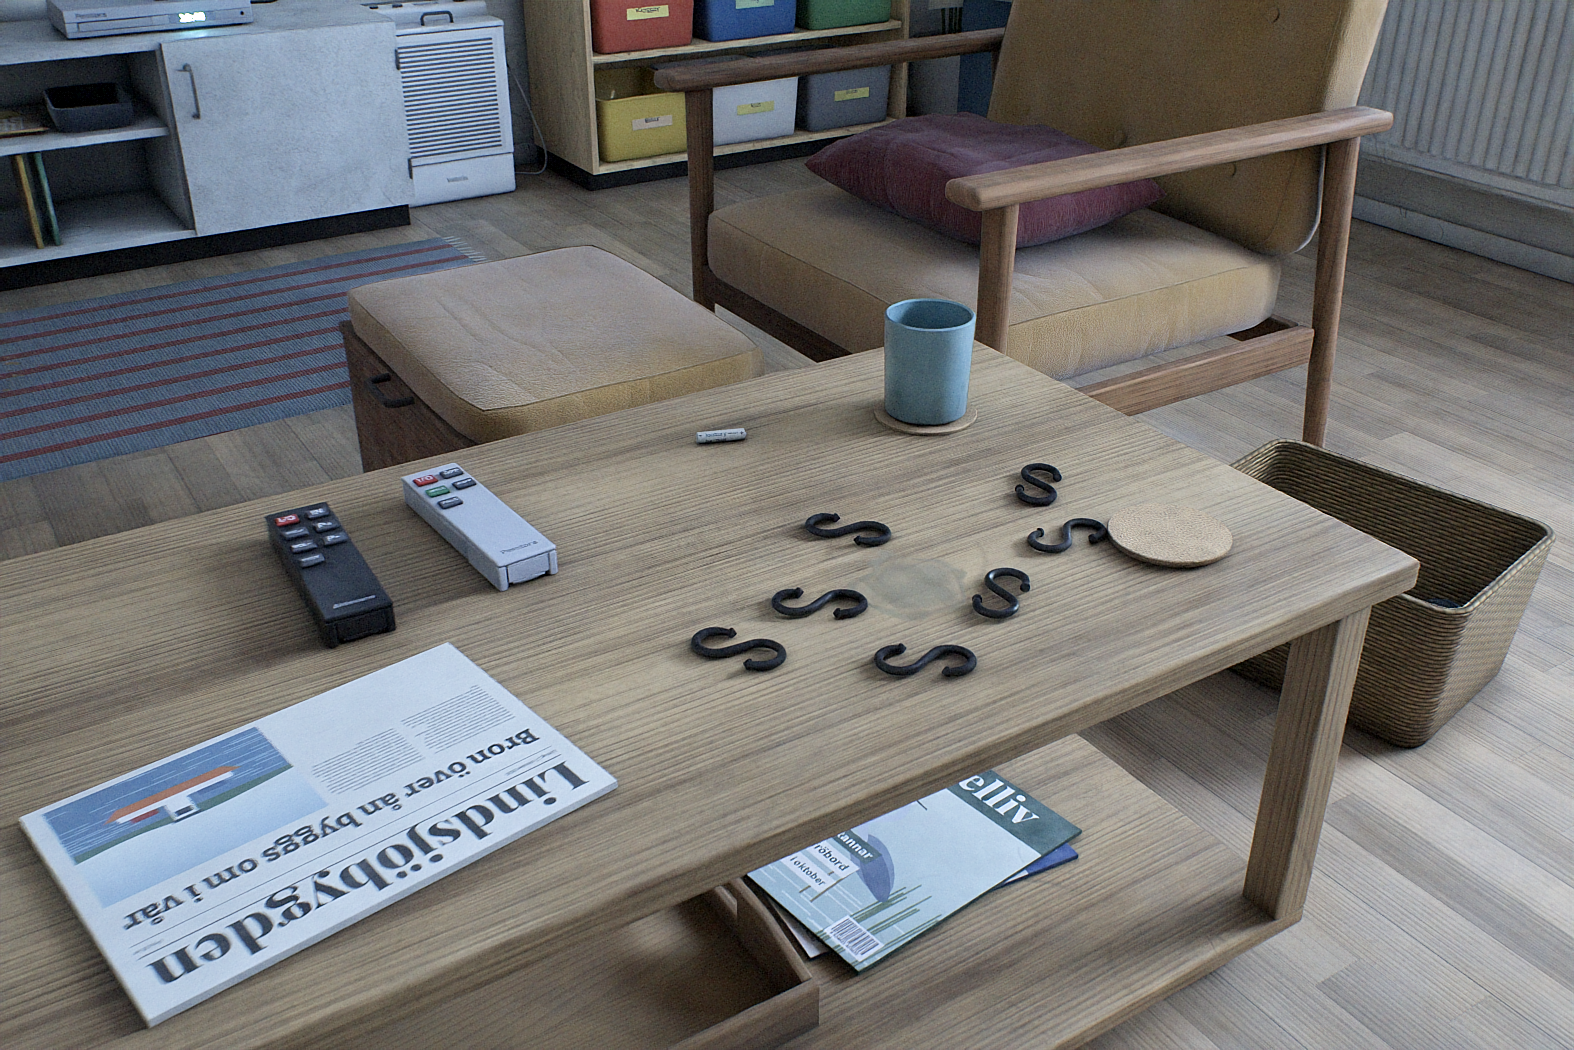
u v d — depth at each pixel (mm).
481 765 892
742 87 3704
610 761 905
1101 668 996
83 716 945
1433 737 1670
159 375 2578
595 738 925
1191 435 2381
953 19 4411
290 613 1055
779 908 1287
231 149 3047
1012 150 1922
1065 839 1360
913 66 4144
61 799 872
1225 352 1899
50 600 1069
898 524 1175
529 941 778
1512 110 2964
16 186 3011
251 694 966
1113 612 1059
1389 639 1600
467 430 1522
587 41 3422
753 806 868
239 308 2876
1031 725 942
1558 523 2120
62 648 1014
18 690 970
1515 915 1420
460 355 1598
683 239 3283
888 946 1240
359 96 3145
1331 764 1221
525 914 788
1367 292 2986
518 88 3765
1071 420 1352
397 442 1748
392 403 1624
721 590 1084
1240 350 1907
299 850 824
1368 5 1826
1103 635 1032
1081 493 1223
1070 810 1412
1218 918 1284
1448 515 1786
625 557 1127
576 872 817
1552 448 2341
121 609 1059
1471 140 3061
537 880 811
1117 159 1648
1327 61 1839
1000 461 1276
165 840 831
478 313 1709
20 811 862
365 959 759
